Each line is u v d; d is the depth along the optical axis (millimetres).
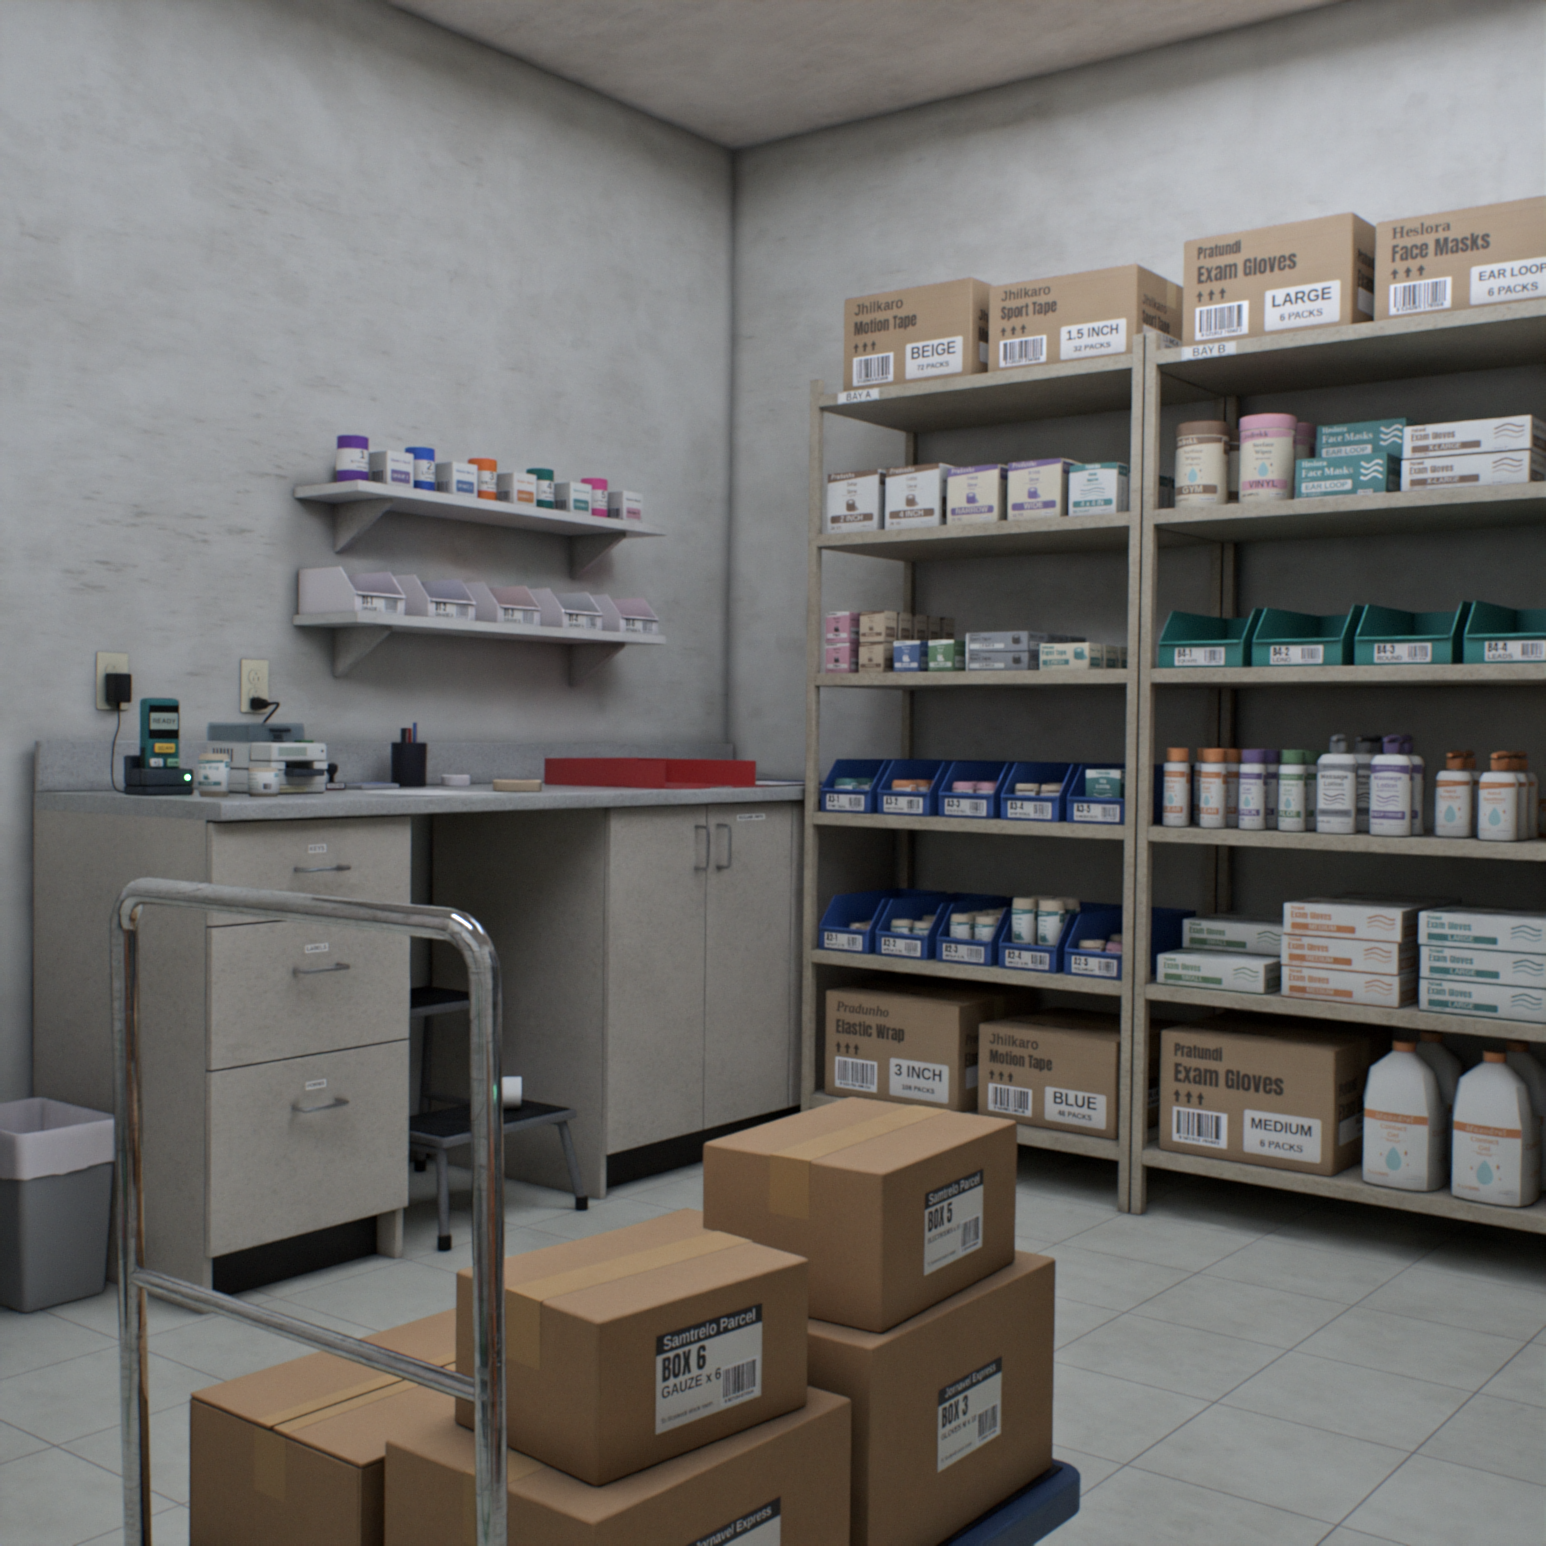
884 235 4787
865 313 4321
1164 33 4207
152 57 3619
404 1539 1559
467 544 4328
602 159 4669
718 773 4438
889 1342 1735
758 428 5057
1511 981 3392
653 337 4845
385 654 4135
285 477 3902
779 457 5012
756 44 4305
